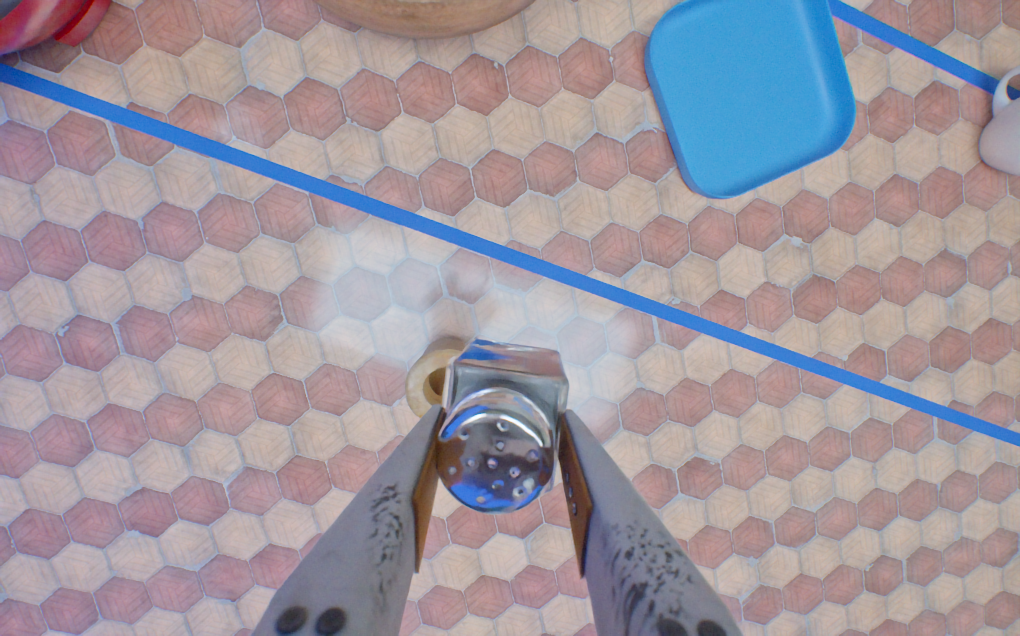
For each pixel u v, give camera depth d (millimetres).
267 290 390
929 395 464
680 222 416
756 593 477
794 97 408
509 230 402
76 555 406
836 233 431
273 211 382
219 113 368
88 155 363
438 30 273
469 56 380
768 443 454
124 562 410
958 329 457
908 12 409
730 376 441
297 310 395
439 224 396
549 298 414
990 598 506
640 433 440
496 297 409
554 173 399
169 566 415
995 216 444
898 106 420
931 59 416
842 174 424
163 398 394
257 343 395
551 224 405
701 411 443
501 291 409
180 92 363
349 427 413
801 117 411
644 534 89
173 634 424
